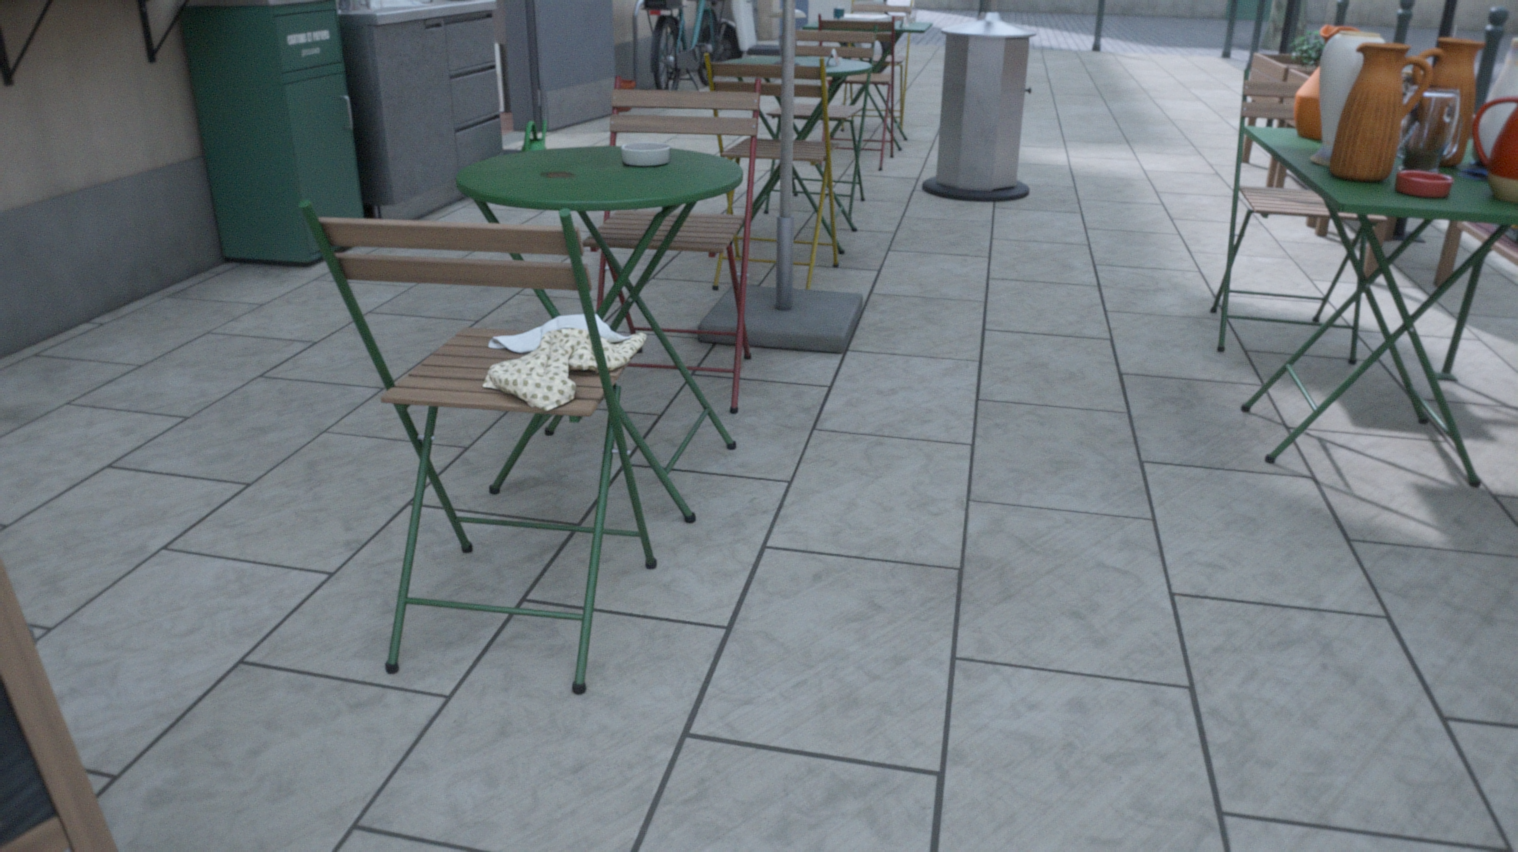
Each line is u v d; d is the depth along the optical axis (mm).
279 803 1578
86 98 3488
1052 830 1545
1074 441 2757
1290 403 2998
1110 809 1582
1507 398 3044
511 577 2155
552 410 1754
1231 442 2757
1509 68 2360
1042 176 5881
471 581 2140
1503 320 3702
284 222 4076
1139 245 4560
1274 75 5636
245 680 1842
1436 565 2208
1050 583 2145
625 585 2133
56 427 2795
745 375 3159
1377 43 2237
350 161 4327
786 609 2061
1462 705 1794
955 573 2178
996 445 2732
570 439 2748
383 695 1812
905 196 5381
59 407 2920
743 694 1827
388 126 4439
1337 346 3429
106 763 1645
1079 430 2820
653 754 1689
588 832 1537
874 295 3872
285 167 3981
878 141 6263
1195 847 1512
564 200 2023
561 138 6892
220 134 3985
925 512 2410
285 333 3471
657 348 3360
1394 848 1505
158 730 1719
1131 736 1730
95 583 2114
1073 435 2791
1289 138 2783
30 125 3286
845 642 1964
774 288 3734
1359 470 2616
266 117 3916
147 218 3795
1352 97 2238
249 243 4146
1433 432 2823
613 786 1623
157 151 3827
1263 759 1678
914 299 3833
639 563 2208
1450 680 1856
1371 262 4071
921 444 2734
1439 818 1555
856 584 2141
